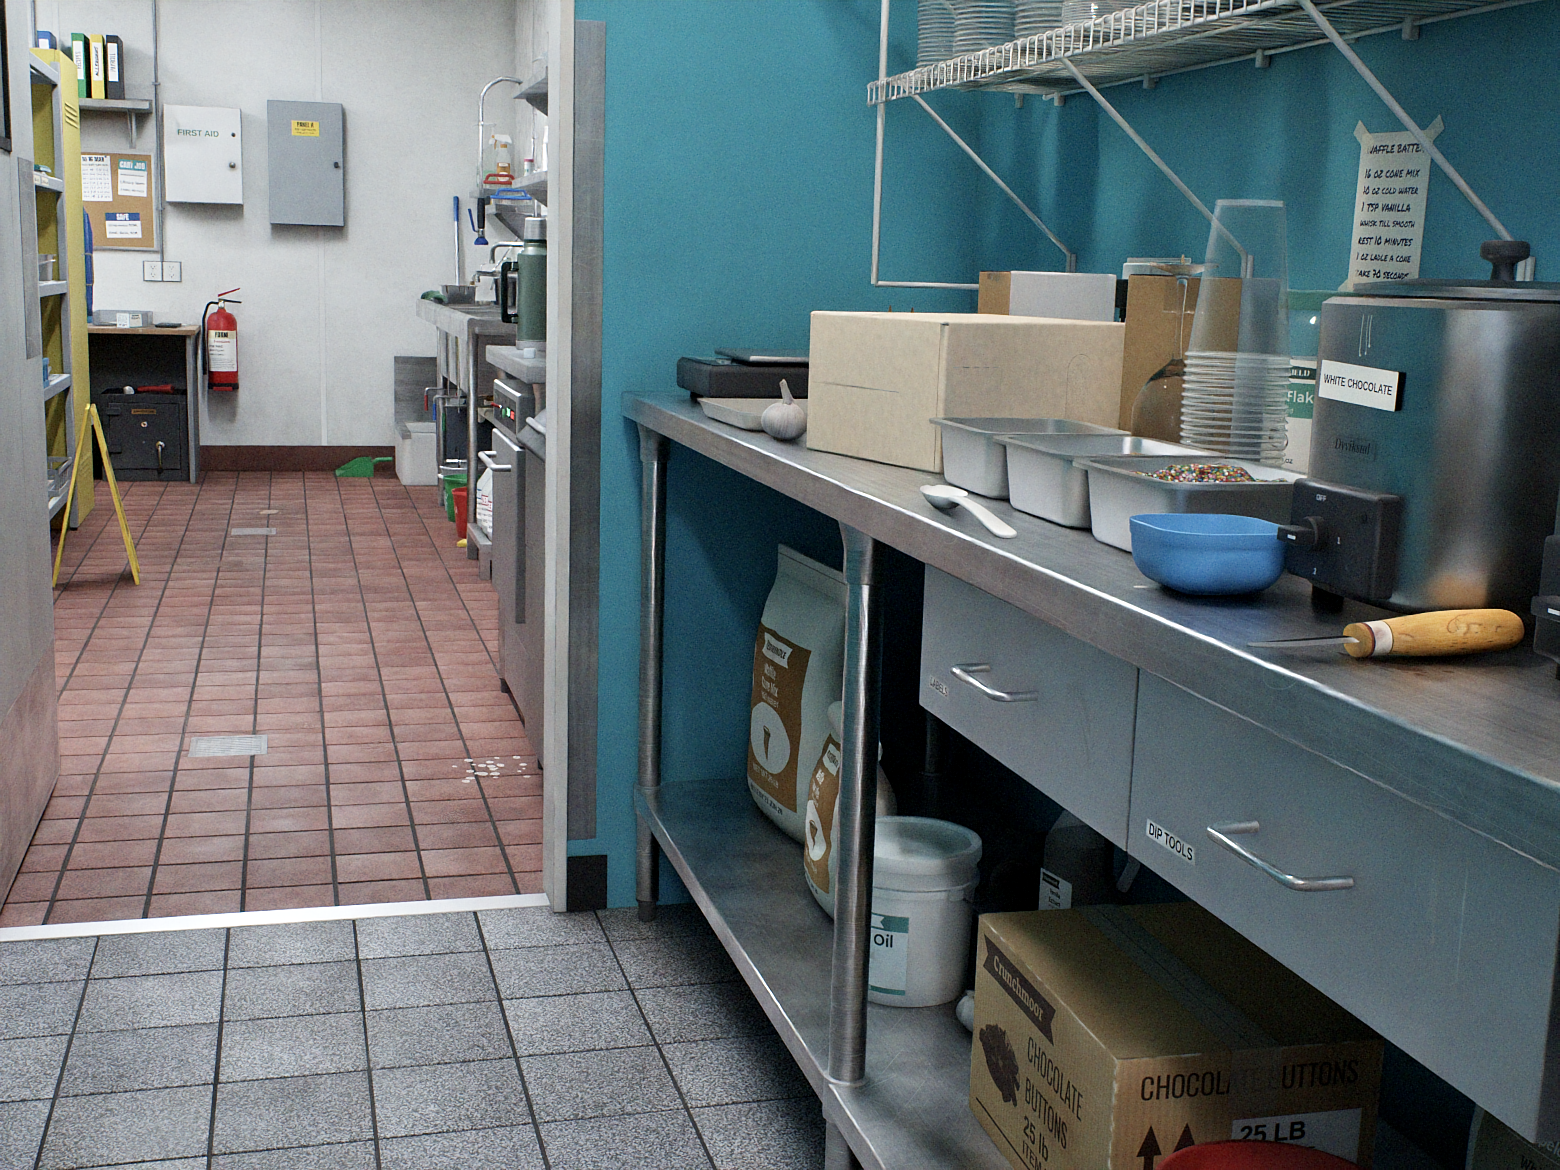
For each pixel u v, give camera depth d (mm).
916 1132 1854
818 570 2780
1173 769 1194
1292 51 2109
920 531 1563
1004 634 1474
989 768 3073
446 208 9214
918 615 3197
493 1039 2598
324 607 5713
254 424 9152
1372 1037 1595
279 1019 2642
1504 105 1745
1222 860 1133
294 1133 2303
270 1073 2469
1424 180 1867
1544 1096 849
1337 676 980
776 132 2971
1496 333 1049
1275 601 1204
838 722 2494
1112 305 2281
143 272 8875
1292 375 1728
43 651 3570
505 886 3232
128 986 2744
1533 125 1705
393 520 7623
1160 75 2407
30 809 3348
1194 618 1135
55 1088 2409
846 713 1888
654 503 2942
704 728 3127
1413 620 1027
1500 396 1054
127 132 8744
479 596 5980
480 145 7640
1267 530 1249
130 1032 2583
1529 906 851
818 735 2701
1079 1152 1617
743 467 2170
